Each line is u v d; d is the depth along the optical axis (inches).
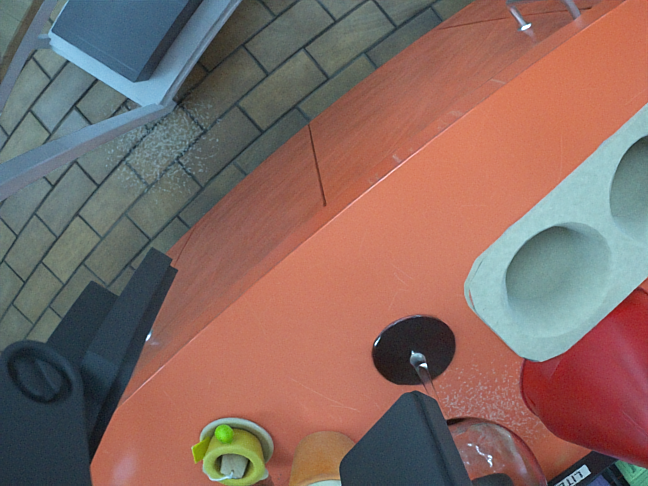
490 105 13.13
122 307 2.60
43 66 36.06
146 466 16.08
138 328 2.64
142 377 15.23
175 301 24.18
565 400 15.15
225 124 43.20
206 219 39.06
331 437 16.16
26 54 10.06
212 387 15.15
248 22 39.59
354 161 20.35
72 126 39.48
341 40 42.09
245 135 44.06
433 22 42.86
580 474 19.88
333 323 15.02
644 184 15.02
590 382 14.51
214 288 20.36
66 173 41.19
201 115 42.33
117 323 2.46
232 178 45.51
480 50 21.85
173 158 43.39
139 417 15.11
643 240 14.04
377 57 43.42
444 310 15.59
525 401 17.84
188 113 41.96
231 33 39.69
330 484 14.12
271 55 41.40
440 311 15.58
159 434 15.56
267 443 15.99
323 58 42.50
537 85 13.11
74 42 28.52
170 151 43.04
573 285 15.37
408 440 4.05
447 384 16.90
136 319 2.61
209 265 24.56
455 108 14.08
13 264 43.29
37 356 1.99
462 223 14.47
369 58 43.32
